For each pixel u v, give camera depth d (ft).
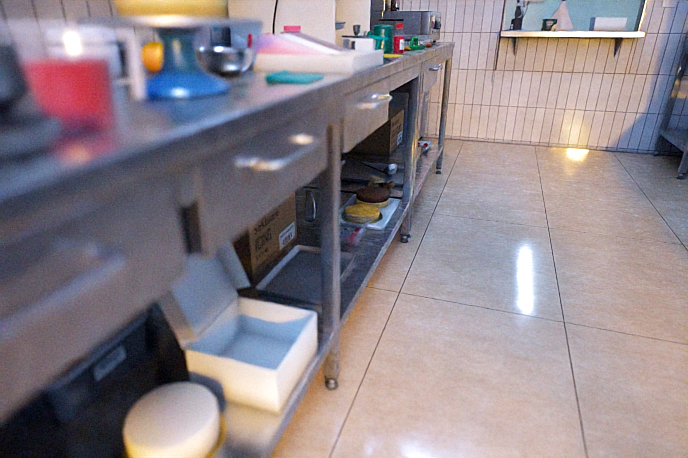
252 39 4.059
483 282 6.424
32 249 1.269
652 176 10.849
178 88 2.488
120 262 1.387
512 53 12.851
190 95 2.500
